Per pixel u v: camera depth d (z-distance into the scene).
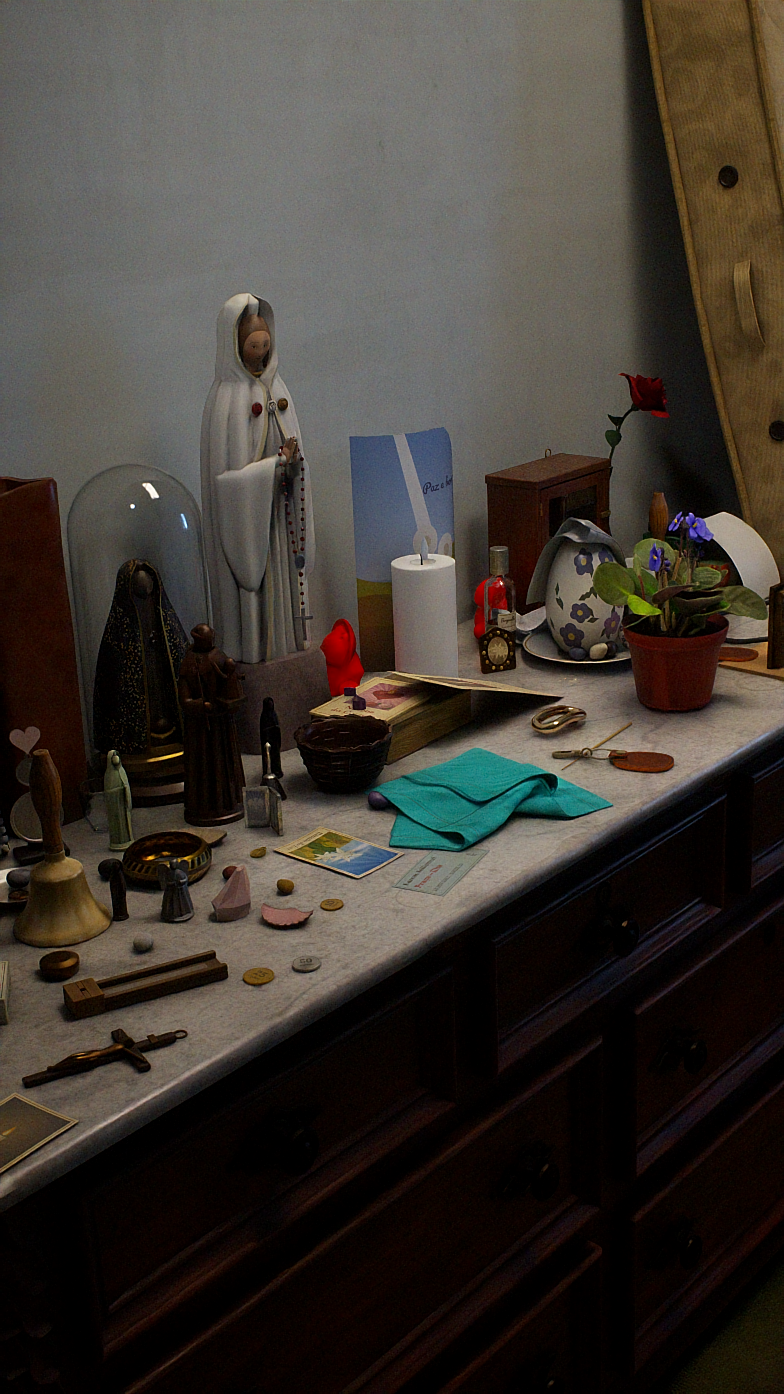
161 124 1.672
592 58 2.205
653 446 2.504
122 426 1.706
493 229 2.112
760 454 2.285
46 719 1.553
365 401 1.986
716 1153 1.957
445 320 2.073
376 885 1.439
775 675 1.915
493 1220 1.595
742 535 2.238
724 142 2.181
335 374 1.937
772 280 2.198
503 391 2.192
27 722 1.538
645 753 1.698
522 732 1.784
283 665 1.749
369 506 1.935
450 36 1.981
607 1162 1.756
